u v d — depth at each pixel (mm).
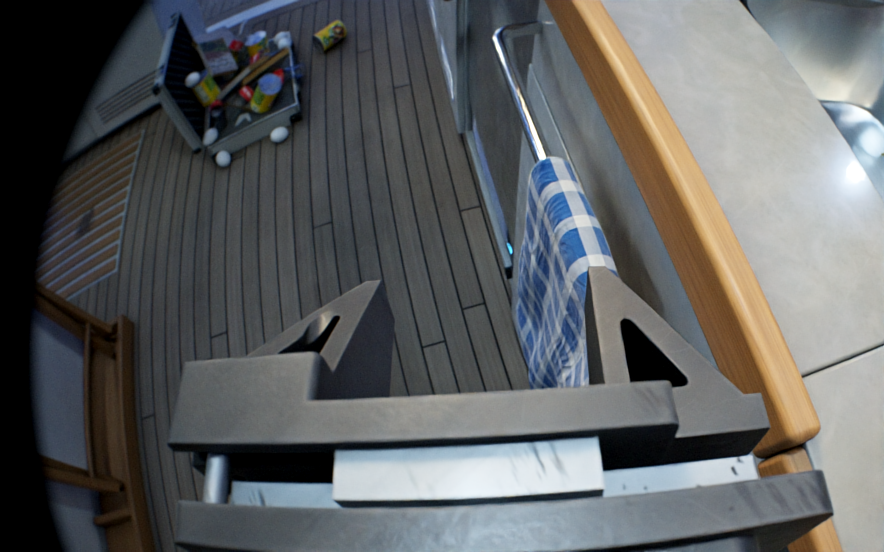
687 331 353
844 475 252
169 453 932
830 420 260
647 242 372
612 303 123
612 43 305
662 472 84
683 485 83
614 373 113
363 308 107
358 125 1328
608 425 78
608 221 432
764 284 279
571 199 370
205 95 1084
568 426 78
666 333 120
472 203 1307
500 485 74
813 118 337
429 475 74
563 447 78
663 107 292
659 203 300
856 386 270
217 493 68
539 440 79
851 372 272
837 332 279
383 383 119
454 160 1342
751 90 334
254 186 1203
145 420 936
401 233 1243
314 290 1150
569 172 382
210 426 69
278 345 92
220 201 1167
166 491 900
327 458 80
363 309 107
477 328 1203
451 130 1374
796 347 270
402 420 75
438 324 1187
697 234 270
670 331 120
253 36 1189
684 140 287
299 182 1234
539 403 79
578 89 409
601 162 409
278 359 77
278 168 1236
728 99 325
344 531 65
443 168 1327
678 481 83
